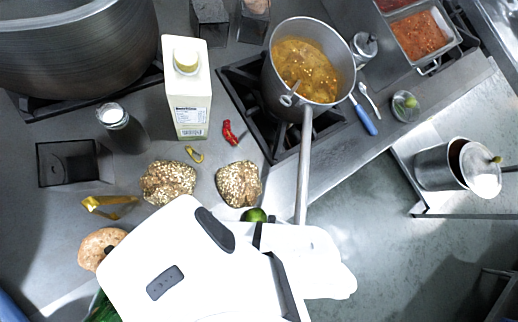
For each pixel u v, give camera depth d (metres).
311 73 0.498
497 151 2.178
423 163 1.553
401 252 1.593
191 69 0.295
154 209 0.434
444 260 1.698
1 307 0.330
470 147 1.478
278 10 0.638
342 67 0.497
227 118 0.521
